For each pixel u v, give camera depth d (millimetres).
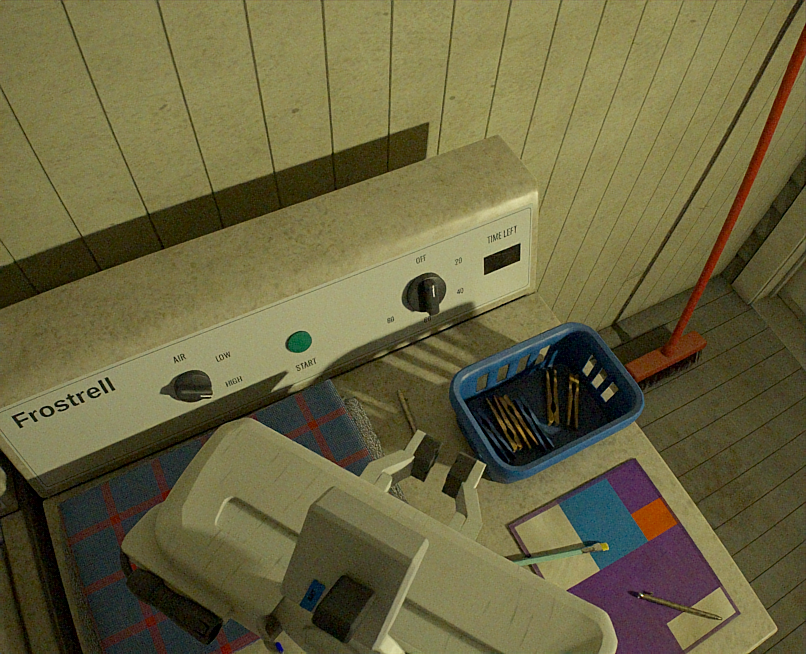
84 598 582
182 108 657
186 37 595
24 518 678
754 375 1839
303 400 693
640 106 1047
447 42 750
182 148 697
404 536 182
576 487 711
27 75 545
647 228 1465
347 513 182
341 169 840
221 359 687
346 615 165
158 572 252
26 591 634
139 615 573
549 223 1225
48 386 613
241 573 242
